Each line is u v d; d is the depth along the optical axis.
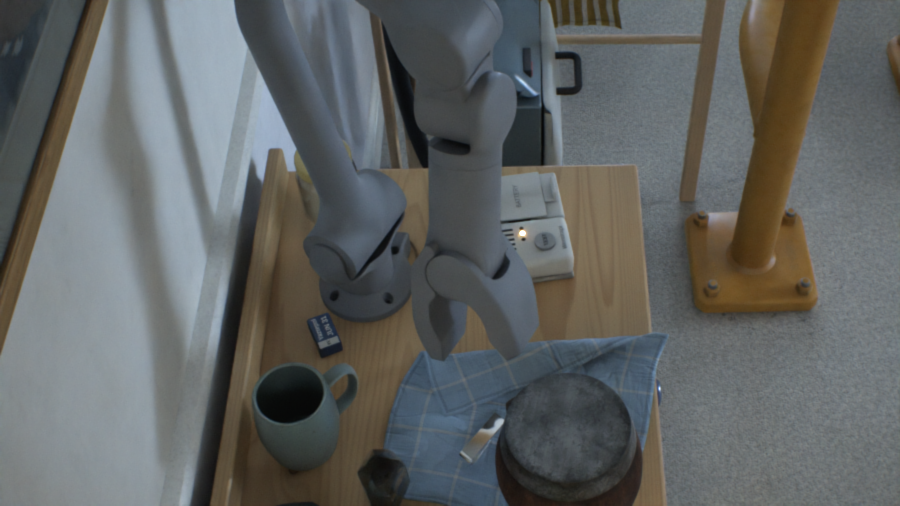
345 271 1.237
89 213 0.893
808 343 2.226
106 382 0.925
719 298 2.259
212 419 1.234
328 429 1.169
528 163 1.828
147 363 1.025
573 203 1.406
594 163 2.530
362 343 1.304
